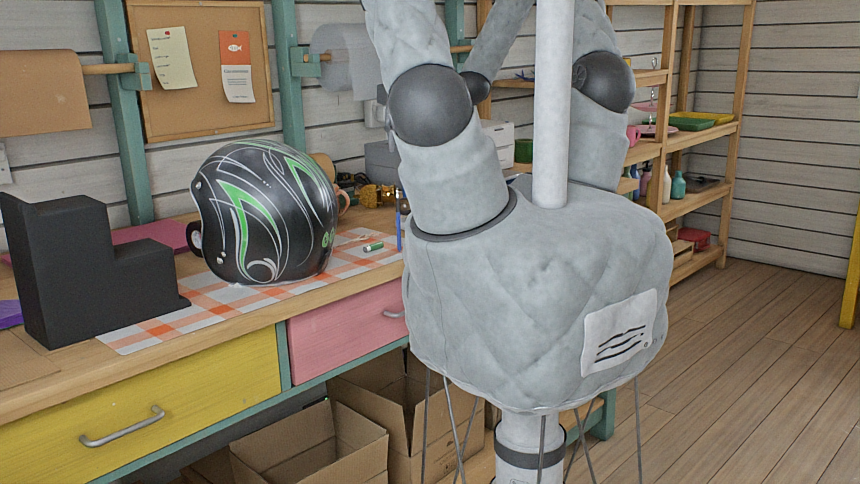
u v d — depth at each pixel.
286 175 1.254
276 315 1.221
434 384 2.147
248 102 1.913
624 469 2.214
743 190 4.010
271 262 1.274
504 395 0.975
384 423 1.831
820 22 3.562
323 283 1.321
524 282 0.911
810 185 3.764
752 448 2.310
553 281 0.906
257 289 1.299
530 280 0.910
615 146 1.112
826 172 3.697
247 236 1.247
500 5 1.402
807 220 3.815
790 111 3.746
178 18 1.746
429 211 0.968
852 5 3.452
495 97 2.737
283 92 1.989
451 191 0.939
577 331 0.941
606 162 1.110
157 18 1.709
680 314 3.366
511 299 0.927
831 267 3.788
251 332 1.221
